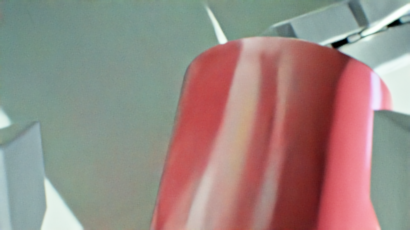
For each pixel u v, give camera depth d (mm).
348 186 317
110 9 395
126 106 382
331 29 411
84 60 380
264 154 313
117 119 378
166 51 401
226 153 317
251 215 303
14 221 89
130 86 386
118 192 366
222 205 307
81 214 355
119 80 385
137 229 365
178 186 323
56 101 367
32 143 95
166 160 344
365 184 323
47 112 363
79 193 358
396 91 460
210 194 311
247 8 432
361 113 332
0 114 354
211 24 418
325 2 458
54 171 356
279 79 327
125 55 390
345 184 316
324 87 328
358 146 326
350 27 417
